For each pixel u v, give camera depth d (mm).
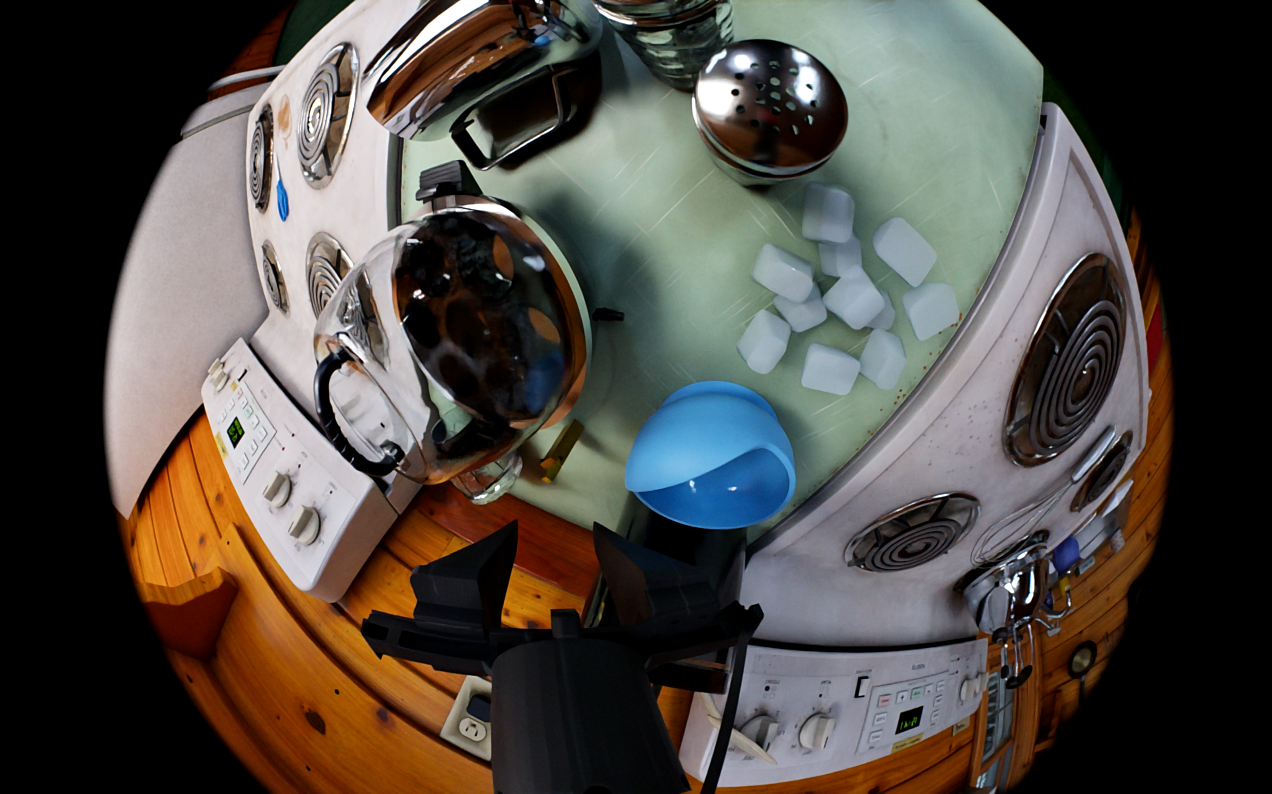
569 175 151
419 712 183
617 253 179
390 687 190
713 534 270
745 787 179
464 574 90
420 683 214
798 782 173
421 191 101
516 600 346
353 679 163
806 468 246
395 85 56
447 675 238
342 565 228
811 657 254
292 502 215
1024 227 60
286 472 230
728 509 247
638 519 273
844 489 231
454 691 226
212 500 161
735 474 253
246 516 208
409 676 214
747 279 167
